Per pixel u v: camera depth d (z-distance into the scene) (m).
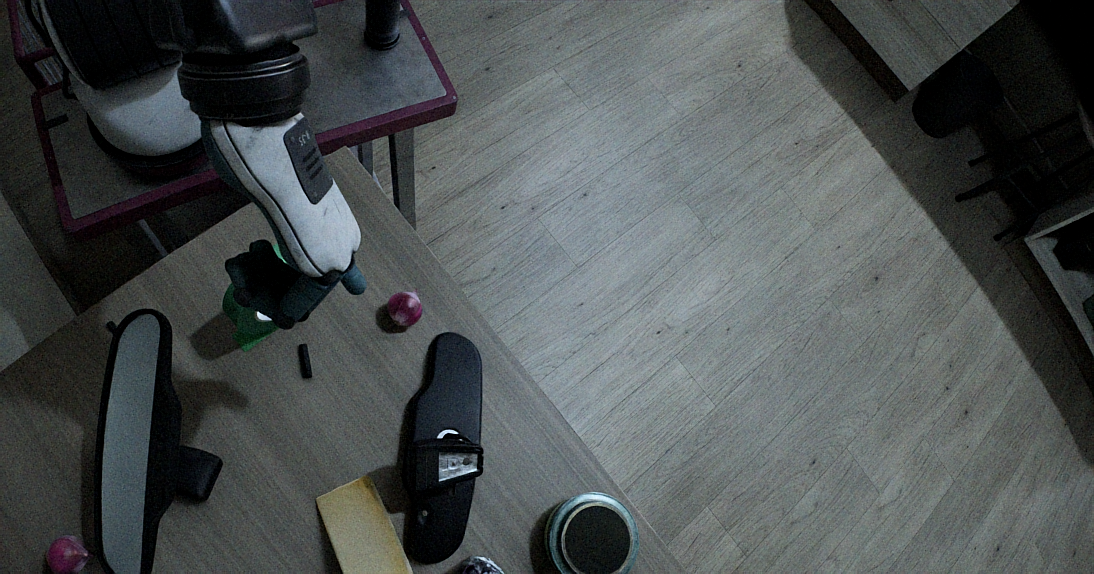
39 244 1.388
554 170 1.740
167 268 0.607
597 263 1.706
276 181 0.291
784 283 1.812
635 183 1.782
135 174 0.656
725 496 1.638
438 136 1.694
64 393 0.564
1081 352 1.985
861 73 2.081
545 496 0.632
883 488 1.740
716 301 1.753
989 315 1.969
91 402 0.567
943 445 1.816
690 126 1.865
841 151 1.973
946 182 2.056
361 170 0.667
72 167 0.644
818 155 1.947
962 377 1.886
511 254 1.662
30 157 1.468
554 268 1.678
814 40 2.067
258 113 0.268
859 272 1.880
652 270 1.734
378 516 0.573
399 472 0.610
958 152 2.108
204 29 0.235
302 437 0.599
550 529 0.594
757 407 1.710
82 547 0.521
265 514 0.578
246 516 0.575
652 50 1.902
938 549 1.738
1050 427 1.936
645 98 1.855
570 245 1.701
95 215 0.640
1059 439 1.936
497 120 1.739
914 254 1.947
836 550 1.670
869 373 1.810
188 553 0.558
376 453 0.609
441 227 1.640
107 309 0.587
